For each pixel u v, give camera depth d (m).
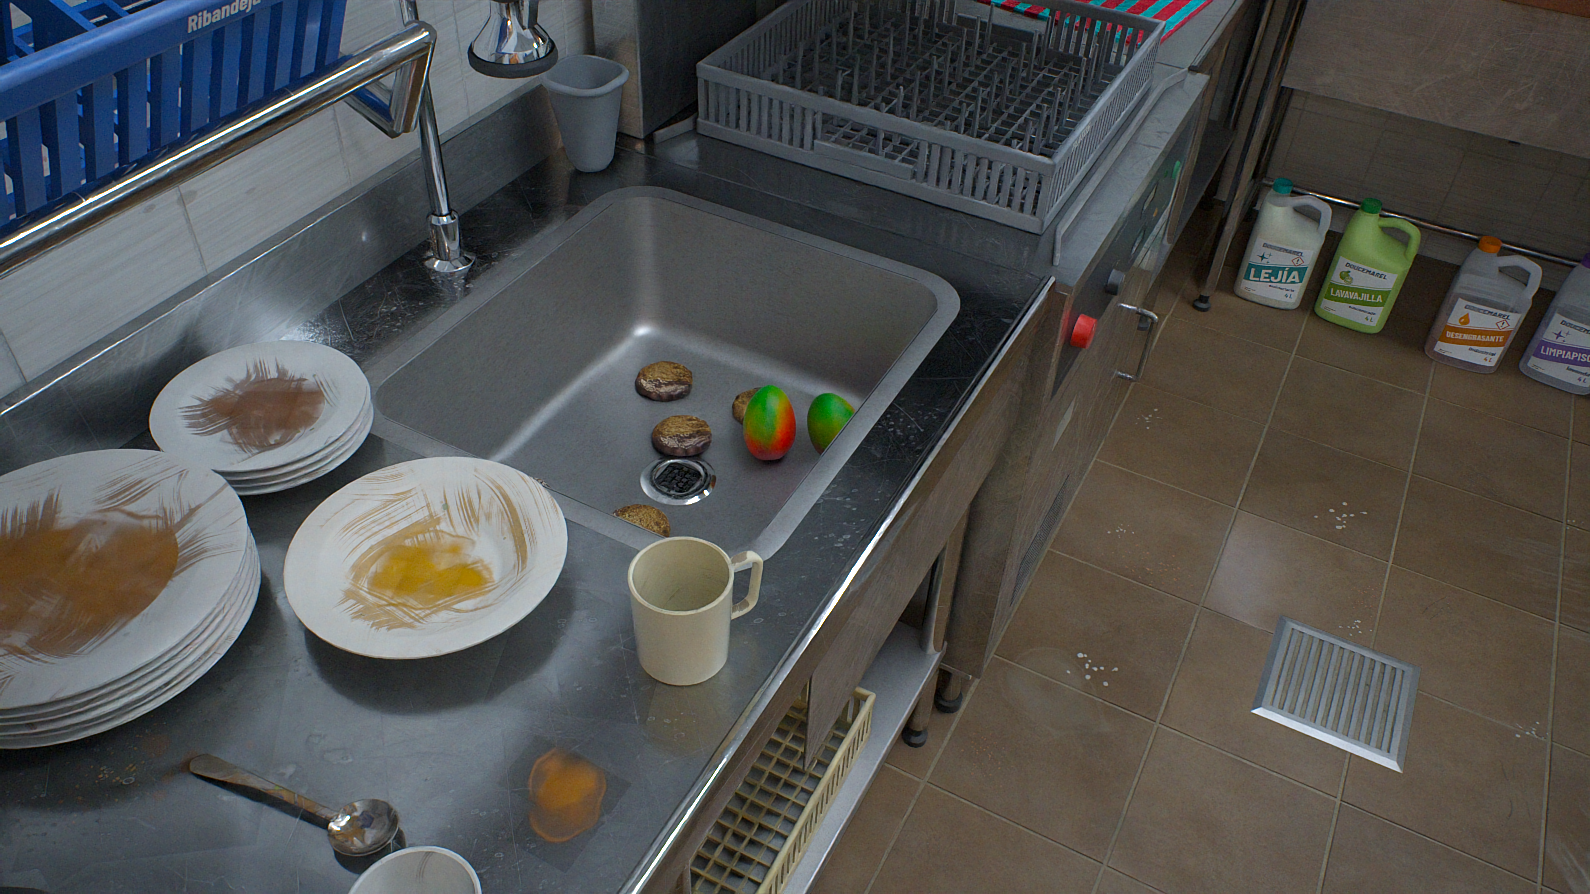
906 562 1.256
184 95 0.519
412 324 1.313
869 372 1.526
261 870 0.839
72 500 1.013
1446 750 2.041
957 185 1.519
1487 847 1.907
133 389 1.141
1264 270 2.951
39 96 0.441
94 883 0.827
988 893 1.815
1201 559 2.351
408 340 1.292
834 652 1.114
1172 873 1.851
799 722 1.731
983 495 1.684
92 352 1.096
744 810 1.619
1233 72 3.175
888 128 1.516
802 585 1.056
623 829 0.874
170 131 0.520
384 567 1.039
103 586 0.949
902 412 1.237
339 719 0.933
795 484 1.441
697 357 1.617
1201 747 2.026
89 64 0.451
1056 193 1.504
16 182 0.468
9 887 0.816
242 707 0.938
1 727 0.870
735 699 0.963
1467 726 2.080
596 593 1.039
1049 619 2.221
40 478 1.020
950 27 1.927
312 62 0.576
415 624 0.990
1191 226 3.281
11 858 0.838
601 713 0.947
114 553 0.974
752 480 1.443
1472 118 2.423
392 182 1.356
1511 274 3.139
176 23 0.476
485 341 1.368
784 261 1.492
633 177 1.568
